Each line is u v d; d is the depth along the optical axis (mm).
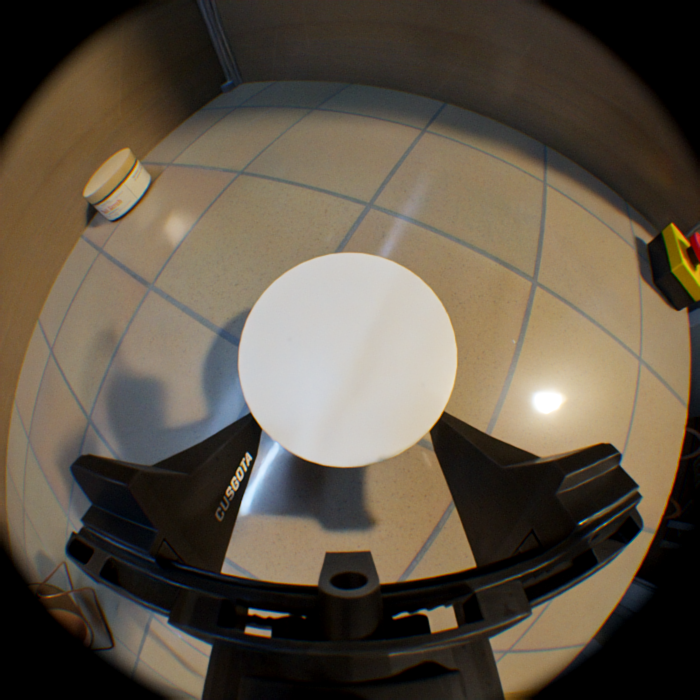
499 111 220
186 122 293
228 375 170
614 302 161
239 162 233
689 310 352
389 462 149
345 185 208
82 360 186
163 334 183
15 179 99
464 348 163
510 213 190
